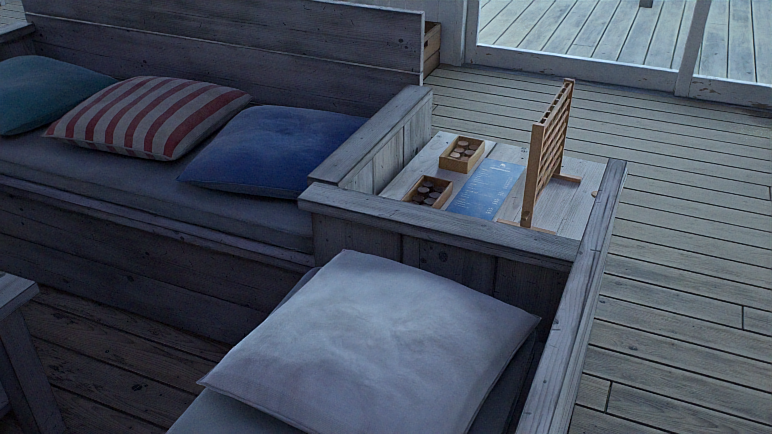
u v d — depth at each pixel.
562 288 1.252
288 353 1.054
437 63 3.728
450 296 1.159
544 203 1.583
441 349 1.053
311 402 0.995
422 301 1.140
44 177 1.810
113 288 1.937
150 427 1.656
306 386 1.010
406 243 1.343
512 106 3.300
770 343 1.913
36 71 2.042
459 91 3.456
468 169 1.696
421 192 1.571
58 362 1.838
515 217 1.530
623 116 3.207
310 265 1.544
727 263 2.229
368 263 1.254
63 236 1.901
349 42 1.872
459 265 1.319
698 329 1.960
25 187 1.833
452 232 1.248
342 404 0.982
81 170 1.769
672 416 1.690
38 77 2.008
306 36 1.916
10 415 1.688
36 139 1.921
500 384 1.148
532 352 1.232
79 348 1.883
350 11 1.824
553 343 0.726
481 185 1.642
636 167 2.782
